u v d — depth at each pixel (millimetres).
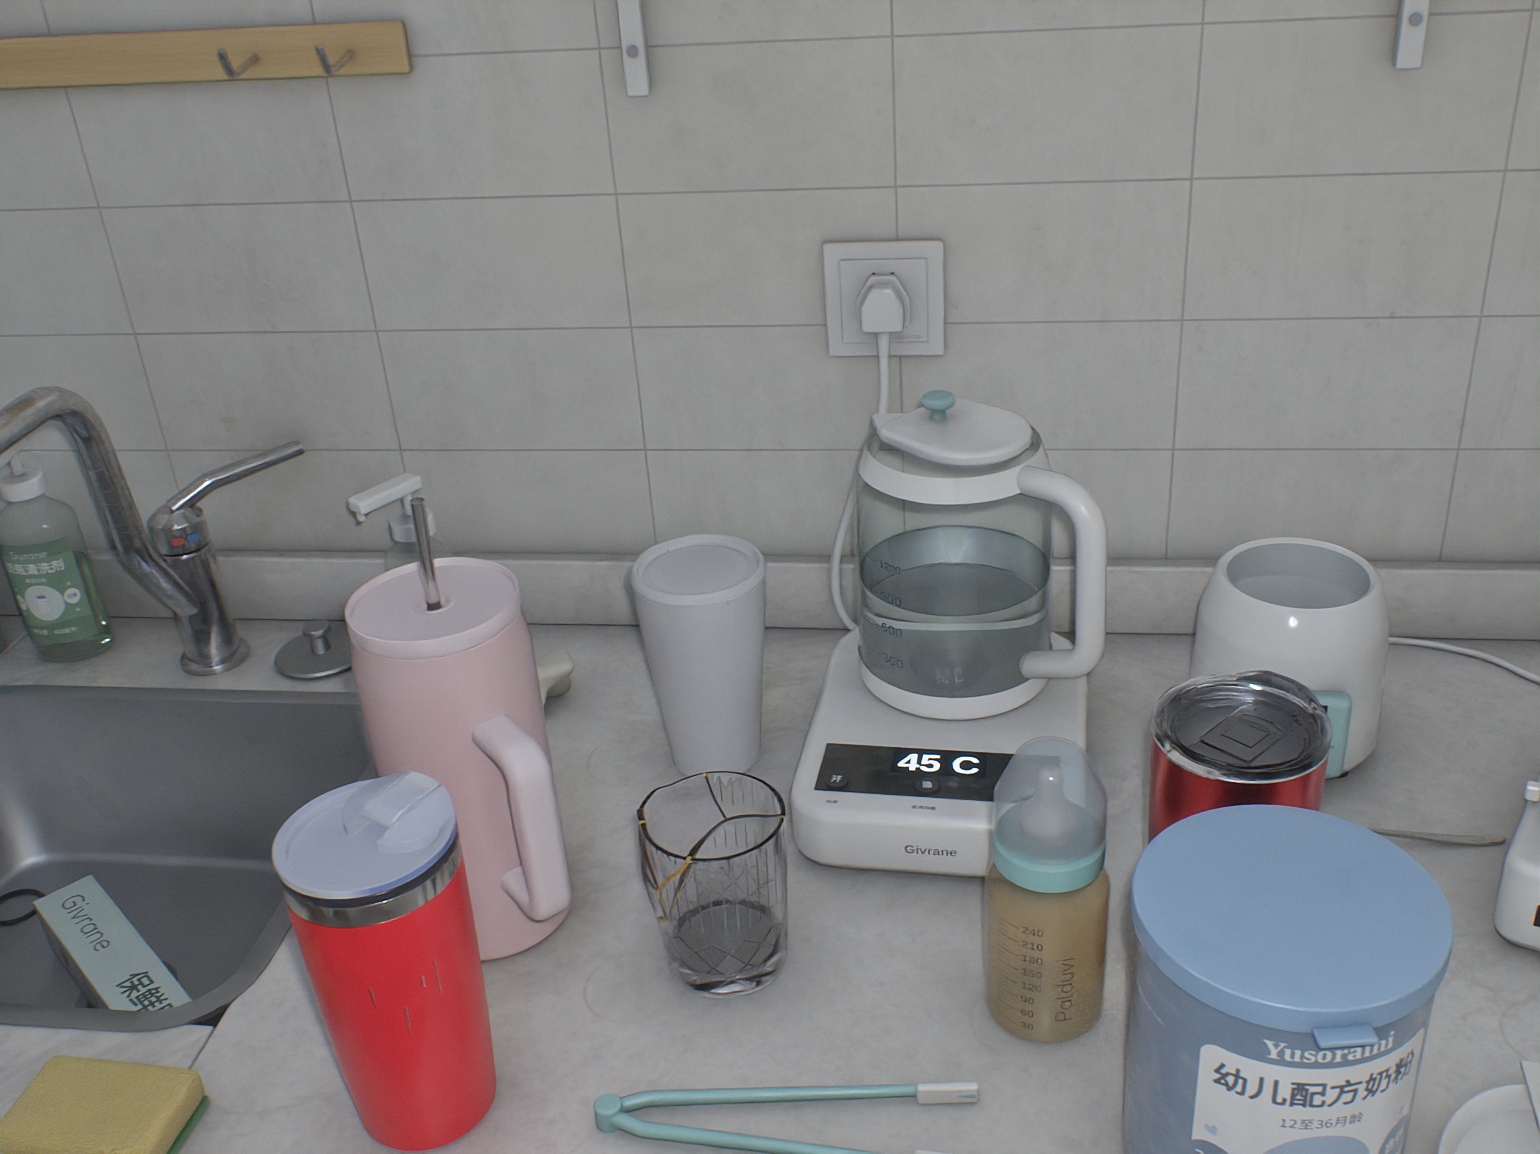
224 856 1232
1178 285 1053
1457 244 1015
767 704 1118
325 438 1204
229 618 1207
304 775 1186
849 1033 828
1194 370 1081
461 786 832
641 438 1166
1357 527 1123
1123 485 1132
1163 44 978
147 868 1235
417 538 805
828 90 1021
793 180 1053
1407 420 1078
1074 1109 773
